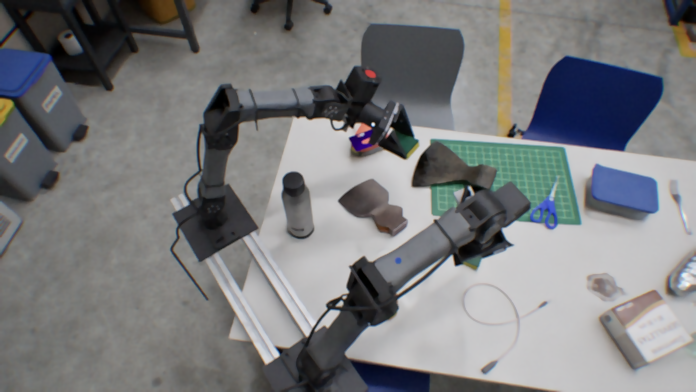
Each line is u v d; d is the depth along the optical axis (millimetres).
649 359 1082
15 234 2190
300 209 1205
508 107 2623
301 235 1323
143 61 2847
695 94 2680
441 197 1415
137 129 2545
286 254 1316
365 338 1186
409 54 1861
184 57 2863
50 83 2252
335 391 1064
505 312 1221
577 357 1156
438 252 766
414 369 1149
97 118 2592
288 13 2955
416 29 1781
